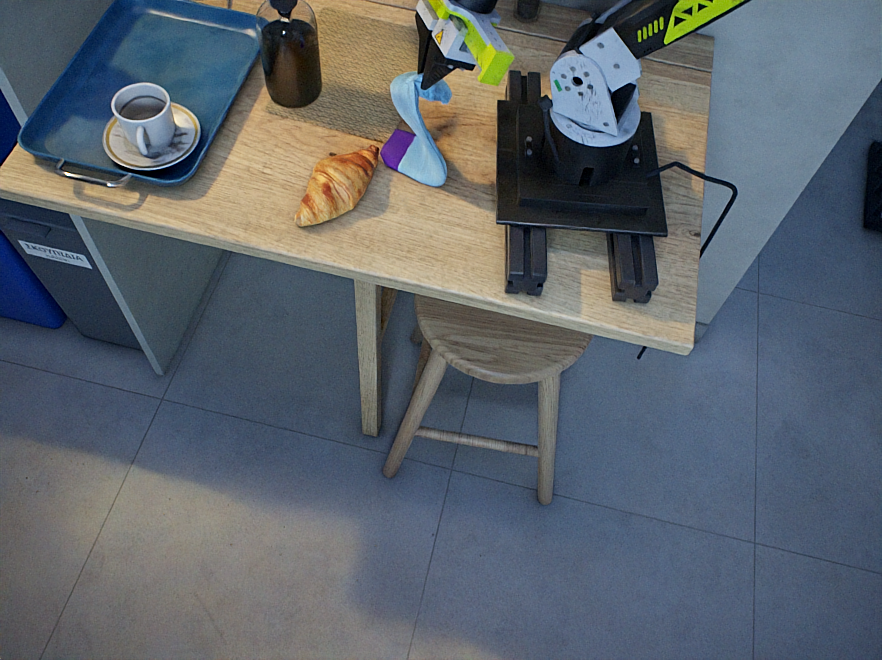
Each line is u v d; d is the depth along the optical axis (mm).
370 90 970
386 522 1448
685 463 1552
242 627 1336
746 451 1575
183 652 1309
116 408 1528
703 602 1412
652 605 1403
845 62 1067
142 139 833
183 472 1470
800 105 1141
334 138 929
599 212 835
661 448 1565
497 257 854
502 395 1602
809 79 1102
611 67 720
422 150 909
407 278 832
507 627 1366
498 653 1343
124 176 846
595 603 1398
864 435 1613
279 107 944
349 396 1577
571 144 792
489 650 1344
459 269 842
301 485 1473
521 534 1454
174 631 1325
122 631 1319
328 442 1522
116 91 940
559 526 1467
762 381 1663
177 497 1445
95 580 1359
